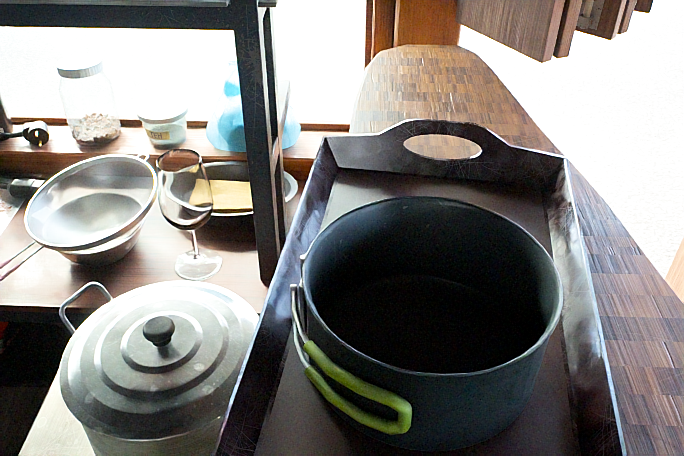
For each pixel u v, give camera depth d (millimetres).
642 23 3672
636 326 511
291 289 435
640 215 2309
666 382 469
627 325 512
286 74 3174
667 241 2198
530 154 648
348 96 2999
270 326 481
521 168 652
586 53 3362
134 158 1017
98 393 636
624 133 2744
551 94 3014
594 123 2808
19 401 977
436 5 960
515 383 391
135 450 629
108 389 638
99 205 1038
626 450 427
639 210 2331
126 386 636
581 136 2725
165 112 1131
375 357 478
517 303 487
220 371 656
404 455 419
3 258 1005
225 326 700
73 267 989
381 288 533
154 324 664
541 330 445
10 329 1325
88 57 1129
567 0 813
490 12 890
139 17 712
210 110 2897
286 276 522
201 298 735
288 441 427
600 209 628
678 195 2401
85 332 703
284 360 480
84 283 962
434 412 385
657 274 557
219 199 1091
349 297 522
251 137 805
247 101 773
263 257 934
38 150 1161
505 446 424
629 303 531
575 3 814
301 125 1215
